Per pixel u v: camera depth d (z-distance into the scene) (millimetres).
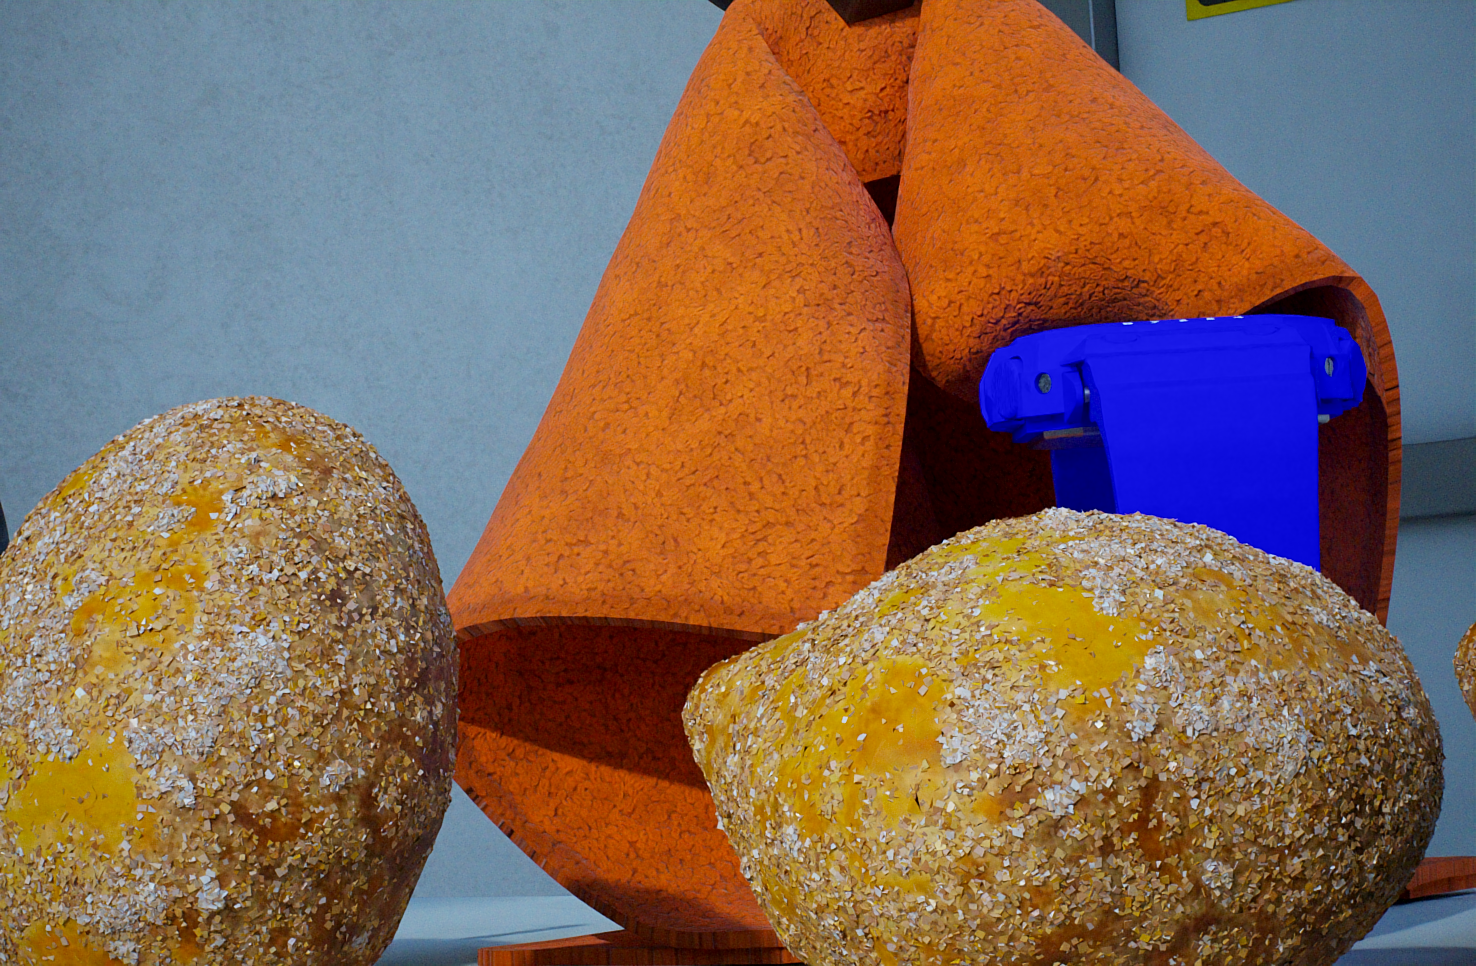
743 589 494
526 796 522
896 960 364
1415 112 1847
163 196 1663
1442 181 1837
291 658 393
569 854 519
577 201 1816
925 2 541
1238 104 1919
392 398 1737
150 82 1663
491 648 524
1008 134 521
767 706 379
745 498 499
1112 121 519
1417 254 1847
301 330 1706
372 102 1741
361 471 410
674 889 519
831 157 522
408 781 400
